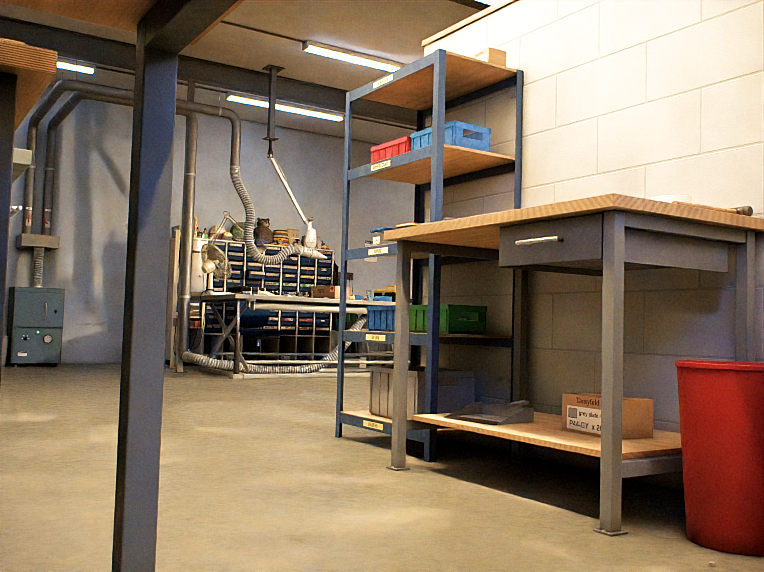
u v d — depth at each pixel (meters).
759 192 2.426
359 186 11.200
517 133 3.339
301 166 10.708
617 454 2.033
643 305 2.774
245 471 2.740
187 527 1.968
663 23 2.767
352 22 6.888
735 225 2.294
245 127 10.281
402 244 2.899
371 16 6.743
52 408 4.506
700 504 1.926
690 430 1.956
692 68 2.656
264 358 9.104
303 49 7.380
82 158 9.159
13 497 2.243
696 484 1.938
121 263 9.362
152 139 0.901
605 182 2.952
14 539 1.817
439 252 2.994
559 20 3.206
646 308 2.762
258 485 2.508
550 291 3.165
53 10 0.902
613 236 2.057
